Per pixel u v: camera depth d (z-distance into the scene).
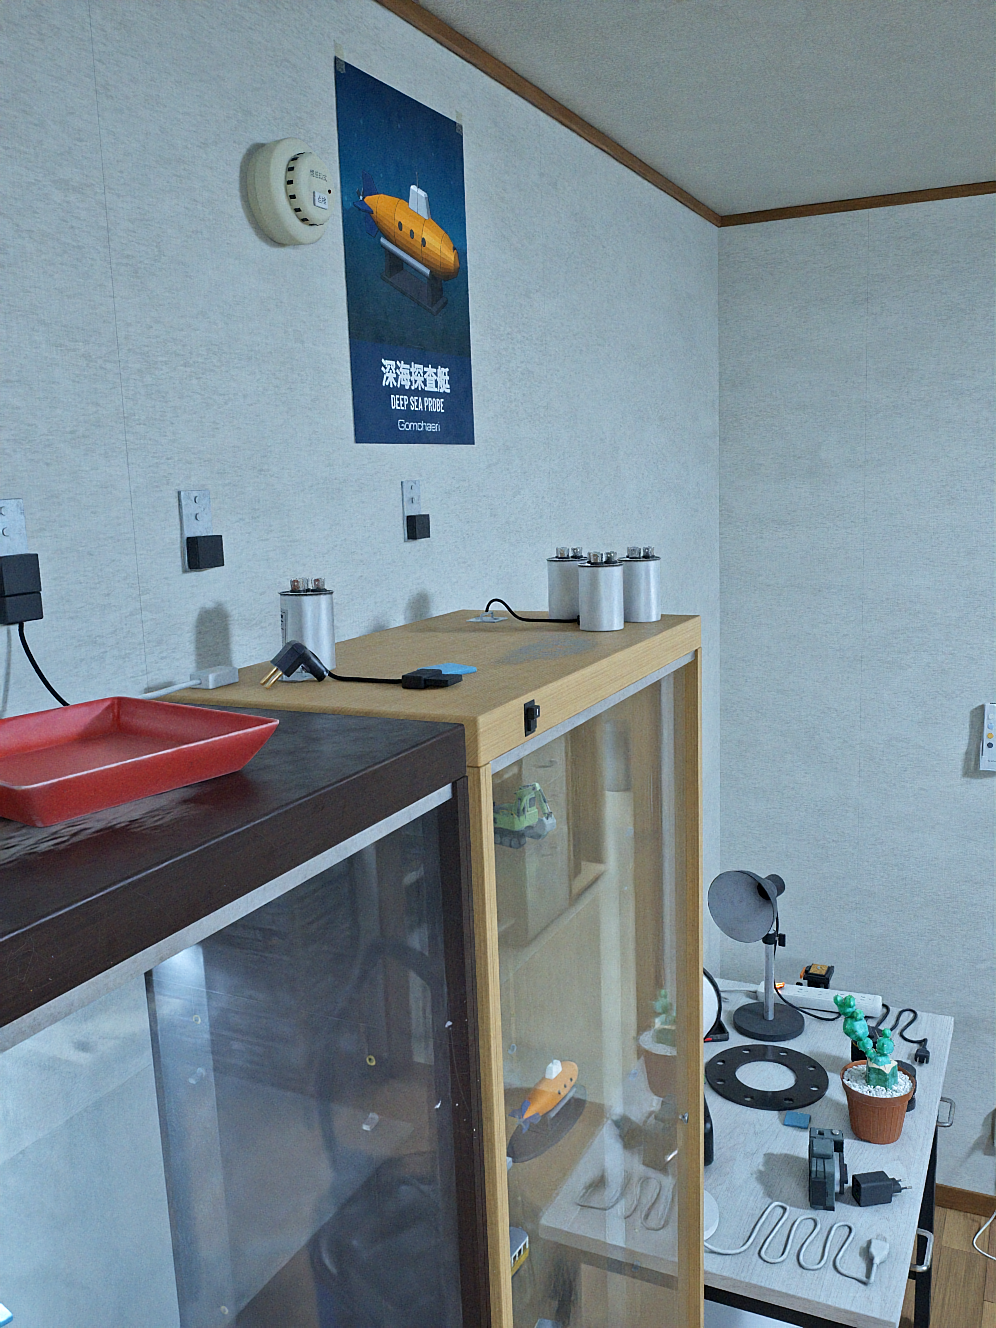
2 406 0.858
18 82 0.857
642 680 1.194
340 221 1.249
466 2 1.358
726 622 2.752
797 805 2.751
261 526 1.148
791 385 2.590
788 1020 2.222
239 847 0.597
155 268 0.997
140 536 0.996
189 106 1.026
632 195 2.084
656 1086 1.356
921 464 2.495
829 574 2.624
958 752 2.564
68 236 0.908
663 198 2.244
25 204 0.868
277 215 1.101
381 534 1.354
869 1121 1.824
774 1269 1.555
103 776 0.611
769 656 2.720
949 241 2.394
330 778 0.685
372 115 1.294
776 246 2.552
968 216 2.370
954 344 2.424
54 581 0.911
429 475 1.451
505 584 1.667
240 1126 0.974
